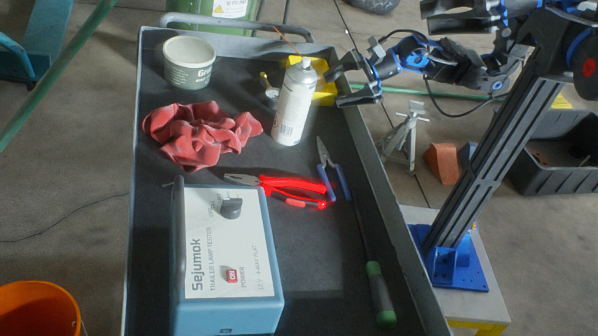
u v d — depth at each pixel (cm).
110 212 192.8
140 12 296.9
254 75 131.1
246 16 237.8
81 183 199.7
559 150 285.1
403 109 282.6
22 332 146.5
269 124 118.4
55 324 146.0
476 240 153.8
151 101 115.4
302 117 110.3
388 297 88.0
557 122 281.6
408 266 94.7
